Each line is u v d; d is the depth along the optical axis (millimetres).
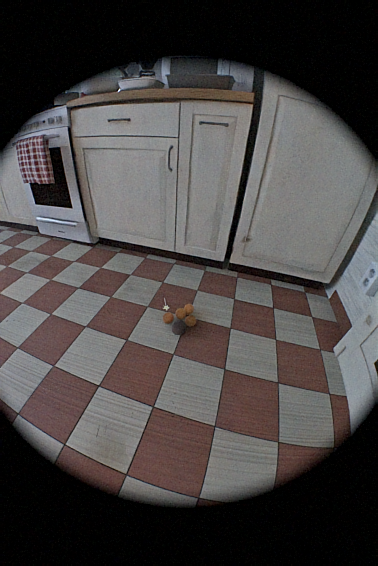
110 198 1090
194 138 809
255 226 968
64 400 588
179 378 685
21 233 1503
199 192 941
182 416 588
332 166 718
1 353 681
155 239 1175
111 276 1119
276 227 939
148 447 511
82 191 1108
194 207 992
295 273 1050
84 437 511
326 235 887
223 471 471
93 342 774
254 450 514
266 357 769
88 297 973
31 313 861
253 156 789
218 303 999
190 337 826
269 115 682
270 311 976
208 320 906
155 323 873
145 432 543
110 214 1153
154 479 447
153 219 1096
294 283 1163
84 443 498
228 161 829
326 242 906
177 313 874
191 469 473
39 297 946
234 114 711
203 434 548
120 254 1313
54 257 1241
